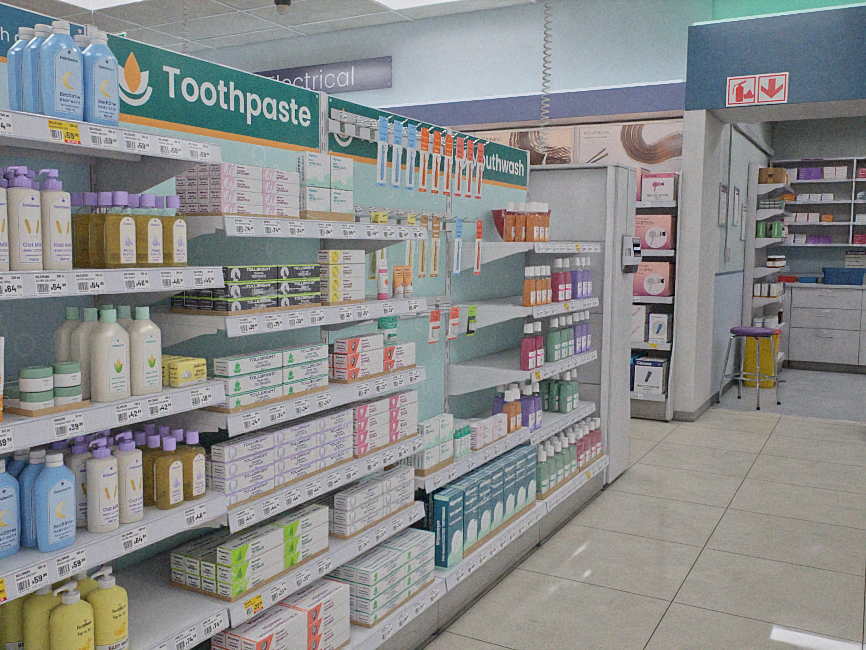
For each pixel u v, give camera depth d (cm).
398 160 275.4
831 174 854.2
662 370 583.3
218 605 182.3
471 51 714.5
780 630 267.1
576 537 350.9
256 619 195.0
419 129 323.5
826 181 854.1
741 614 278.5
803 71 533.9
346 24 758.5
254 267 186.5
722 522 372.1
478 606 282.6
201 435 226.8
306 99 259.6
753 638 261.4
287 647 193.5
